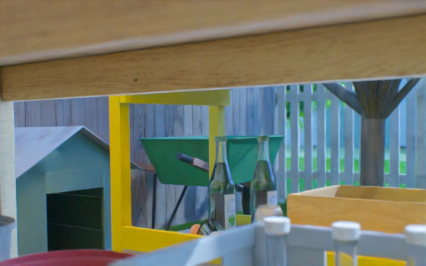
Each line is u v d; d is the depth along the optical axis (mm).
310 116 4891
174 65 1096
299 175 5001
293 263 854
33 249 2200
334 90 3199
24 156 2235
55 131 2367
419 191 1487
